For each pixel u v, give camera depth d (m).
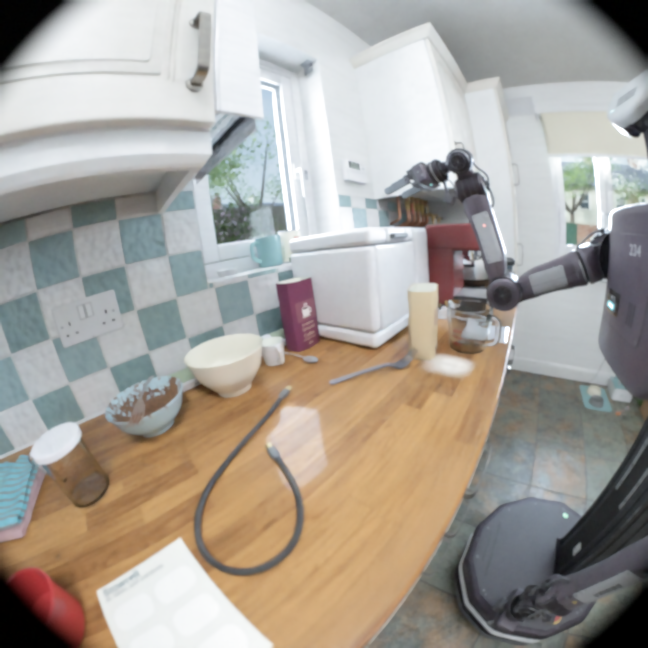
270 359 0.563
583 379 1.411
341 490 0.245
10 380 0.247
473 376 0.419
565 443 0.990
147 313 0.479
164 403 0.415
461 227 0.693
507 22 0.522
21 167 0.111
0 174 0.093
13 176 0.107
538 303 1.596
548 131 1.063
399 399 0.397
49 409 0.312
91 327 0.380
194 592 0.126
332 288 0.612
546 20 0.395
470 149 0.993
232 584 0.140
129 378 0.456
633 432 0.787
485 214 0.511
